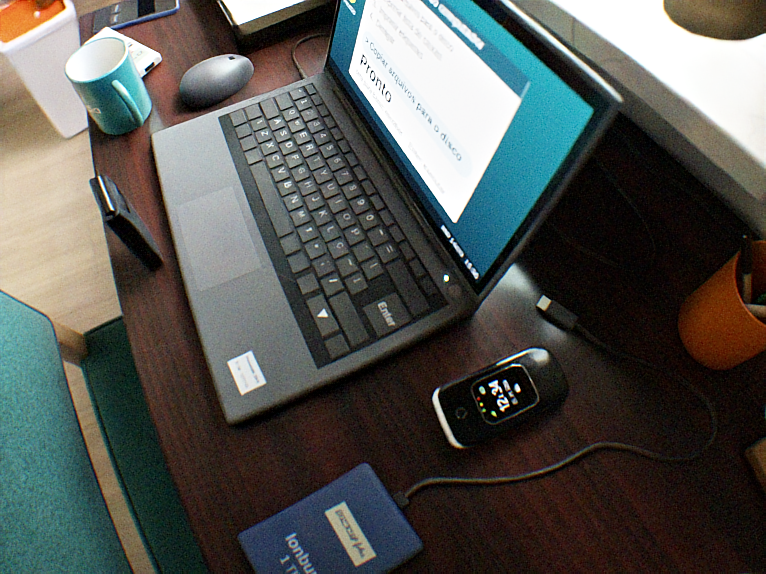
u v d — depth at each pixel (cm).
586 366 34.2
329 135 52.3
